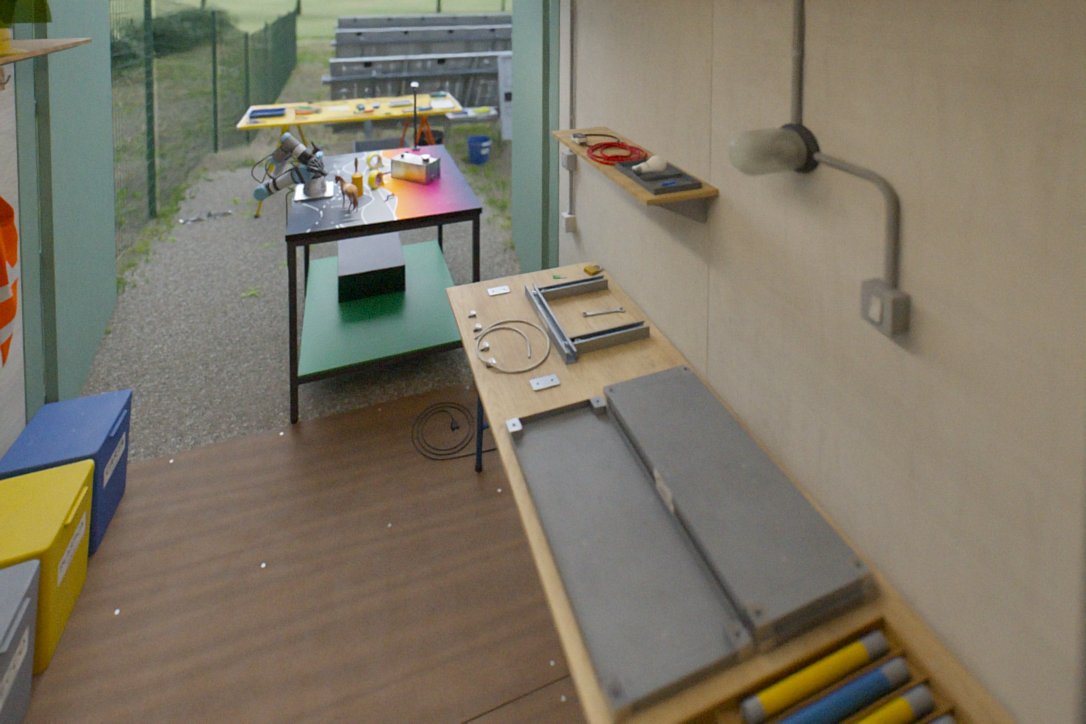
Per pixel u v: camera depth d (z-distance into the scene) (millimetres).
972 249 931
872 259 1109
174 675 1505
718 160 1564
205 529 1907
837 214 1187
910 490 1038
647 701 885
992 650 908
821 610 1003
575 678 924
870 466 1118
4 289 1648
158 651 1559
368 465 2160
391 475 2117
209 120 6188
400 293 2989
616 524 1183
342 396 2523
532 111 3177
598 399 1509
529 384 1597
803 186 1274
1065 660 816
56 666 1525
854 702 875
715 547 1092
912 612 1020
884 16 1079
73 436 1854
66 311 2347
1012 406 878
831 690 896
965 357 944
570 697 1460
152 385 2591
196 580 1744
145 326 3035
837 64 1183
